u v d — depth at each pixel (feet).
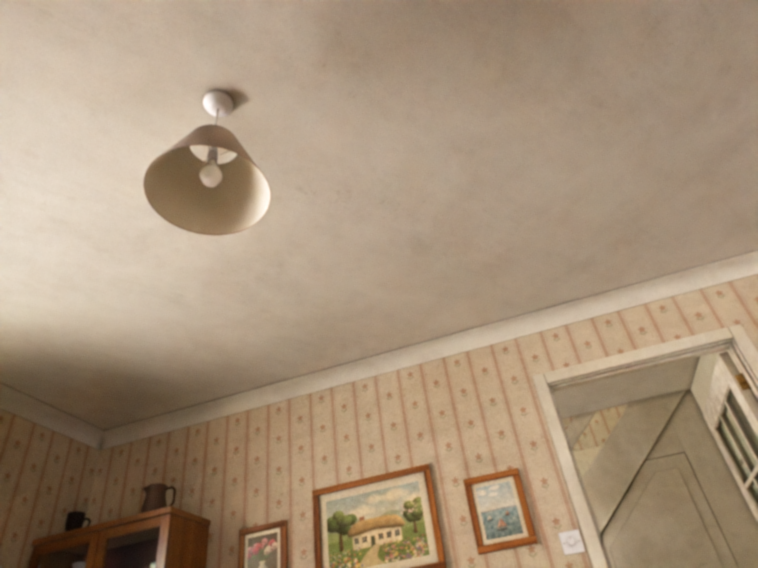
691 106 6.309
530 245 7.980
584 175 6.980
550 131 6.352
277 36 5.090
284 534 8.910
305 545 8.774
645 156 6.844
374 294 8.491
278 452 9.842
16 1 4.610
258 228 7.050
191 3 4.775
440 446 8.937
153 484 9.447
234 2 4.808
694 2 5.315
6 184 6.060
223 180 5.290
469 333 9.701
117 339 8.642
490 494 8.245
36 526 9.404
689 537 11.419
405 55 5.388
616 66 5.771
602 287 9.083
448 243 7.728
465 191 6.957
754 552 10.963
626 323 9.054
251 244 7.272
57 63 5.059
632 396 12.928
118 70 5.175
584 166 6.856
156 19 4.848
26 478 9.479
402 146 6.271
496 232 7.661
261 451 9.966
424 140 6.240
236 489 9.713
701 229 8.153
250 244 7.270
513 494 8.141
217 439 10.417
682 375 12.294
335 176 6.509
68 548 8.858
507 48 5.458
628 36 5.514
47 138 5.663
